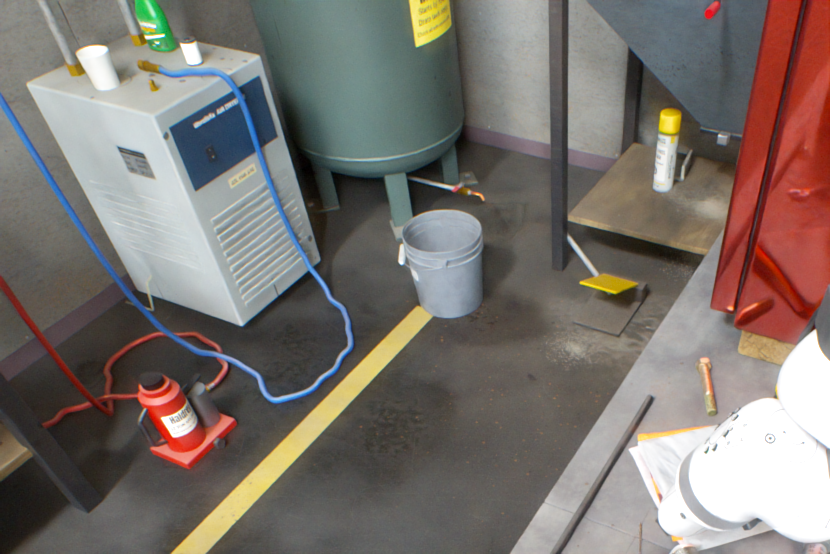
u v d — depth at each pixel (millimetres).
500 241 2552
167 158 1827
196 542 1783
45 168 1704
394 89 2211
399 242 2556
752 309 883
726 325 983
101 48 1806
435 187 2777
